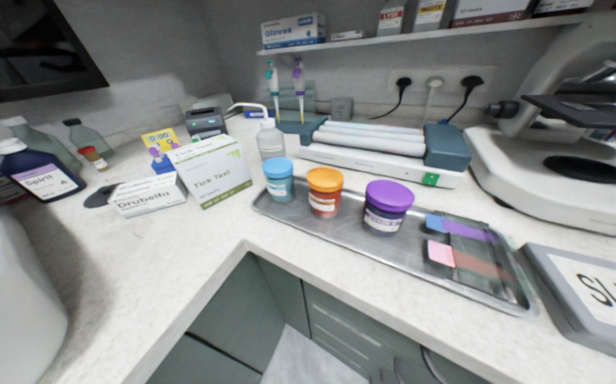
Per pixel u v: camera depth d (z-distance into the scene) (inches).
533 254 7.43
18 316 5.11
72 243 11.07
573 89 11.16
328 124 18.06
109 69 22.68
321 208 10.32
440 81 19.26
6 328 4.82
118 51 23.05
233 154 12.24
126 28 23.25
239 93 37.68
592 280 6.45
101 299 8.21
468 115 21.39
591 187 9.20
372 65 23.72
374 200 8.31
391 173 13.40
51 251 10.69
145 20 24.73
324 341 19.39
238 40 31.00
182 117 31.13
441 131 13.70
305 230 10.05
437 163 11.68
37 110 18.71
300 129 23.59
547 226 9.42
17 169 12.94
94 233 11.61
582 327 5.54
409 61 21.70
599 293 6.12
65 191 15.03
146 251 10.15
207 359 11.24
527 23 13.45
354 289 7.71
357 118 26.10
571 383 5.22
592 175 9.45
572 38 10.66
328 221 10.82
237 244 10.09
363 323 10.94
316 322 16.49
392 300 7.26
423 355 8.01
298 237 10.10
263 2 25.78
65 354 6.69
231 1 27.87
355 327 12.05
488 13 14.86
